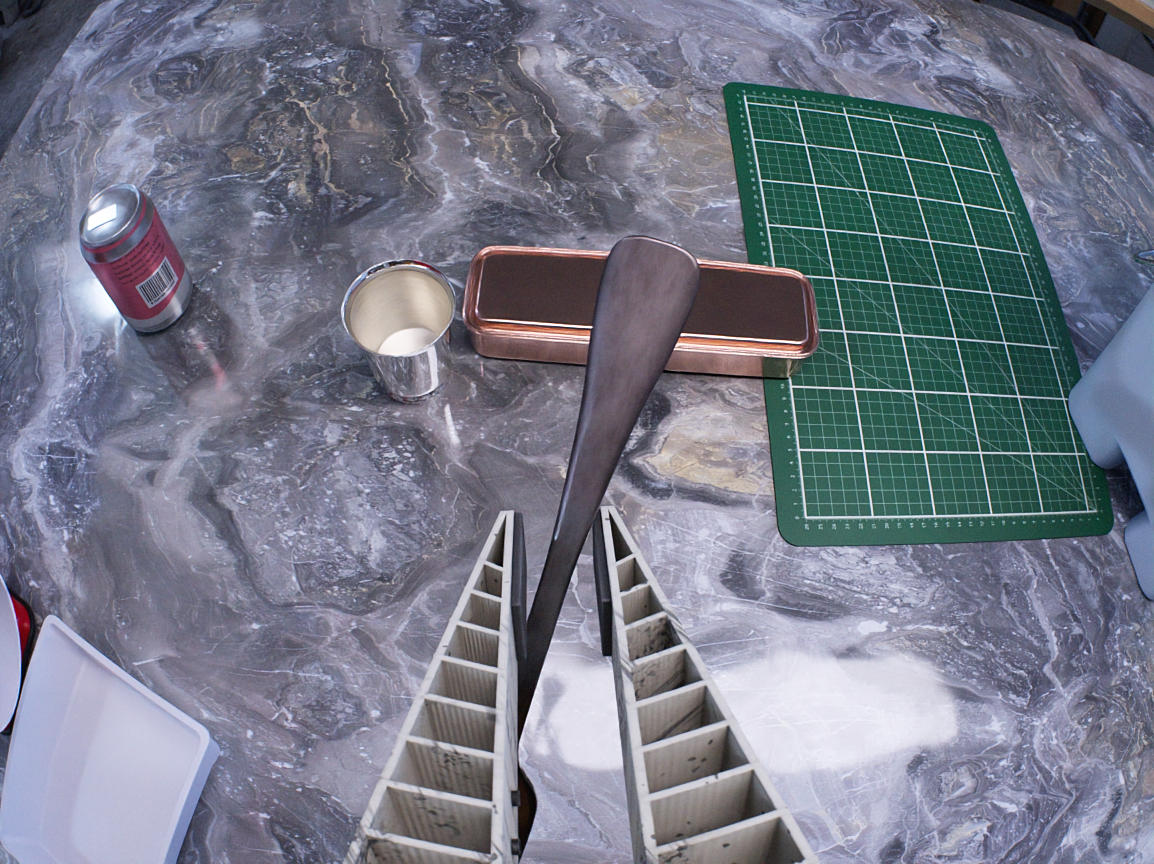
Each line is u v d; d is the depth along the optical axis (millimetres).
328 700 466
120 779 416
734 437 562
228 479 520
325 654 478
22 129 667
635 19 752
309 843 425
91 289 577
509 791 121
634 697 129
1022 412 588
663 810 111
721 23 761
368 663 478
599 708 478
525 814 190
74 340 556
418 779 125
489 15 741
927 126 719
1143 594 530
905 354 600
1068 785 464
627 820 450
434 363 510
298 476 526
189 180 630
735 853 107
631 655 149
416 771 124
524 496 533
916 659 503
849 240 643
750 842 106
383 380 521
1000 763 472
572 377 572
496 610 154
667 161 667
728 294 558
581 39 731
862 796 462
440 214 626
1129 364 501
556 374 572
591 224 631
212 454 527
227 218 613
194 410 540
